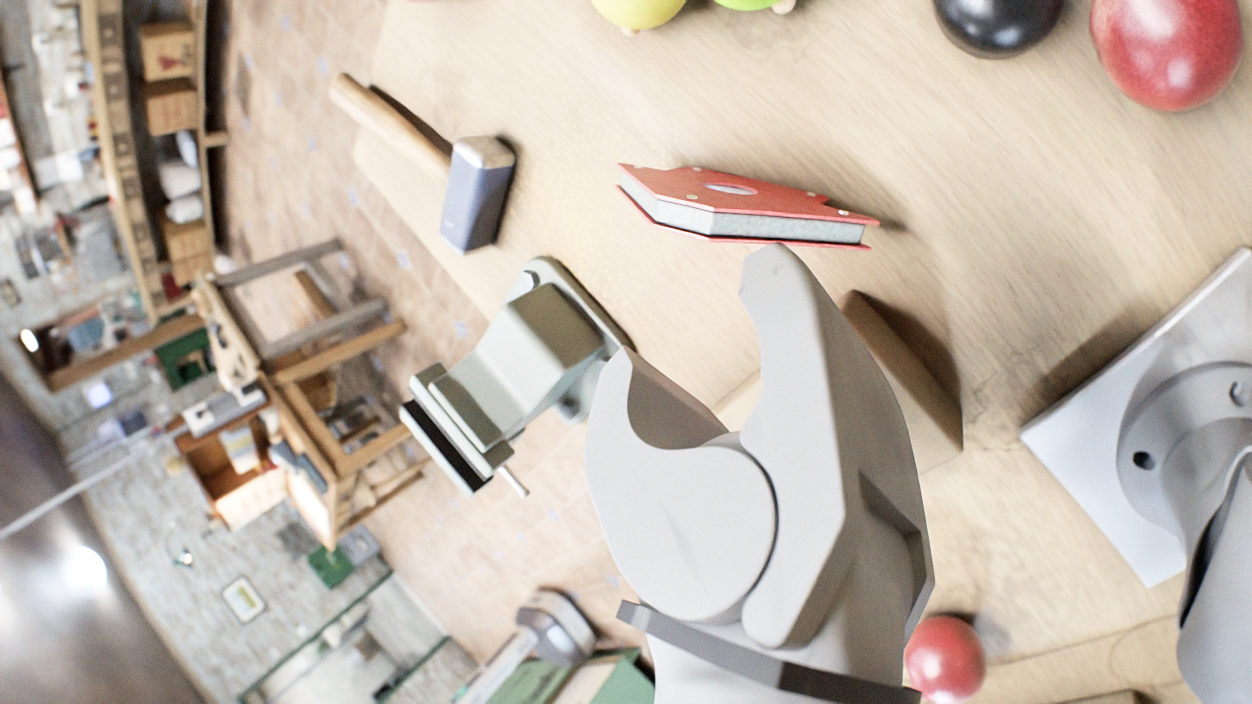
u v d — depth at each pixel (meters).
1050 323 0.210
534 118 0.330
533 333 0.346
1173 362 0.170
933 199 0.220
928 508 0.298
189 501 4.001
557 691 2.575
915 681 0.298
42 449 2.807
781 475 0.099
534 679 2.957
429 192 0.431
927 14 0.180
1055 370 0.218
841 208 0.249
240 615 3.790
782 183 0.261
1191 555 0.138
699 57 0.250
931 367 0.259
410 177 0.437
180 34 1.904
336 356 1.982
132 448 3.815
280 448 1.827
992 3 0.141
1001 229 0.207
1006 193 0.198
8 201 1.836
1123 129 0.153
